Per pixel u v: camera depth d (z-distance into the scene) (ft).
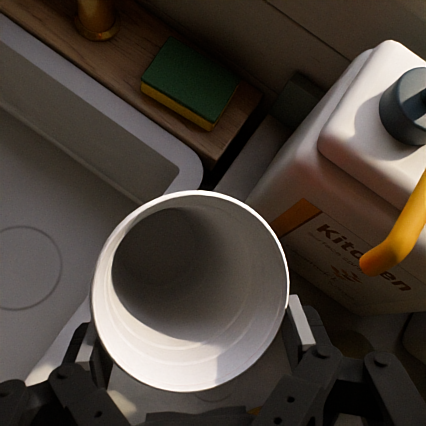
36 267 2.302
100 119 1.831
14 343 2.200
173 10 1.788
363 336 1.581
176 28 1.871
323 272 1.526
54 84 1.810
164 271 0.949
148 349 0.661
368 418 0.524
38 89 1.964
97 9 1.642
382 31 1.318
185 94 1.689
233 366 0.637
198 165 1.778
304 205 1.206
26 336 2.217
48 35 1.764
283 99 1.747
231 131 1.802
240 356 0.646
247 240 0.686
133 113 1.783
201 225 0.869
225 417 0.460
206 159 1.805
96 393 0.474
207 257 0.891
